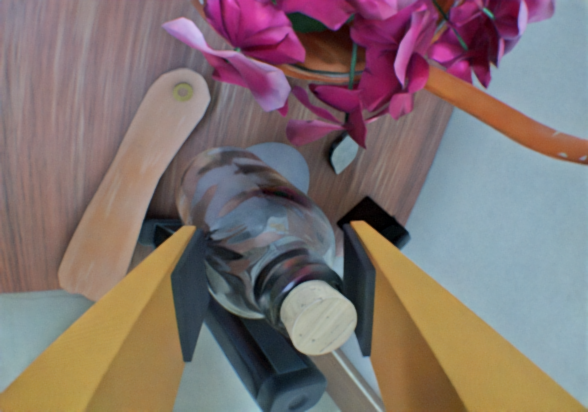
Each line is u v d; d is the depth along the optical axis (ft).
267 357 0.592
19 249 0.763
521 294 1.086
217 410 1.552
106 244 0.859
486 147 1.172
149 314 0.225
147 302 0.223
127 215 0.845
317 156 1.062
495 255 1.161
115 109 0.739
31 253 0.785
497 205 1.152
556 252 0.995
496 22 0.424
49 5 0.566
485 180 1.182
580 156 0.322
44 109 0.660
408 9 0.369
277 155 0.964
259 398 0.558
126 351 0.182
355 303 0.328
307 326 0.296
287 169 0.972
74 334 0.182
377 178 1.223
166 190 0.893
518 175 1.088
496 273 1.158
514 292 1.106
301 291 0.309
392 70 0.417
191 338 0.301
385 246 0.314
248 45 0.377
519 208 1.091
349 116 0.496
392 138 1.166
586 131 0.903
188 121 0.761
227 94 0.848
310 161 1.059
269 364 0.577
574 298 0.945
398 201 1.334
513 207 1.107
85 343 0.175
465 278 1.252
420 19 0.347
